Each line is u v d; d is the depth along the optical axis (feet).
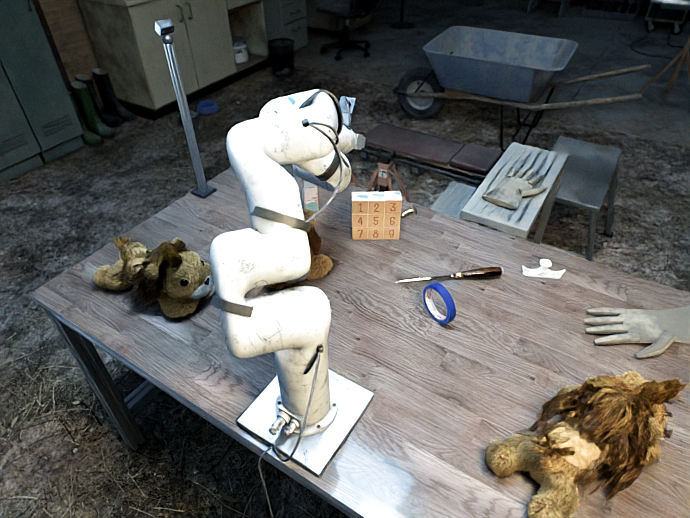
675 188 9.895
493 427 3.079
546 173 5.730
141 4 11.261
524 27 18.811
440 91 11.846
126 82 12.578
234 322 2.373
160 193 10.115
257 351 2.451
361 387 3.268
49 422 6.069
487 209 5.191
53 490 5.416
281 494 5.336
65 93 10.921
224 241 2.394
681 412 3.135
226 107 13.462
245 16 15.179
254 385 3.355
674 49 16.490
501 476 2.812
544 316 3.795
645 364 3.428
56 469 5.601
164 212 4.994
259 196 2.406
